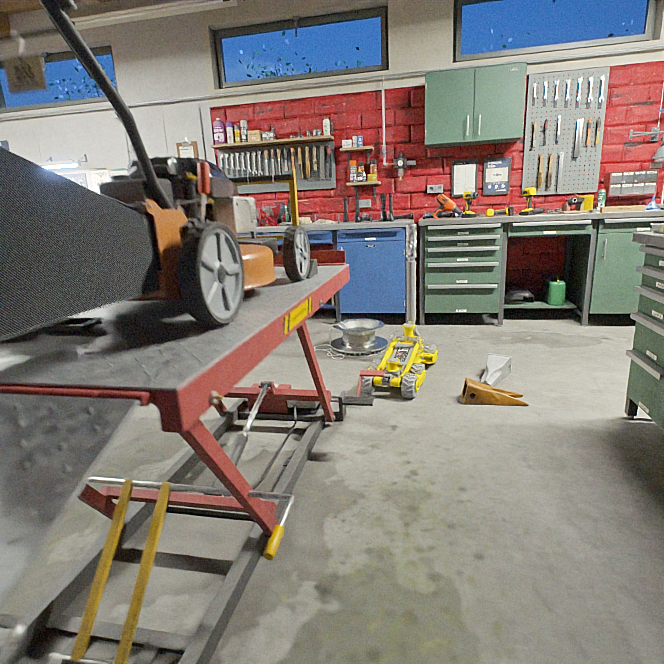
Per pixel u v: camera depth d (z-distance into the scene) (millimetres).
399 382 2385
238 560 1259
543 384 2513
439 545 1362
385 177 4221
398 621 1117
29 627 1089
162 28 4256
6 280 598
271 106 4248
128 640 1030
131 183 1135
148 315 1184
